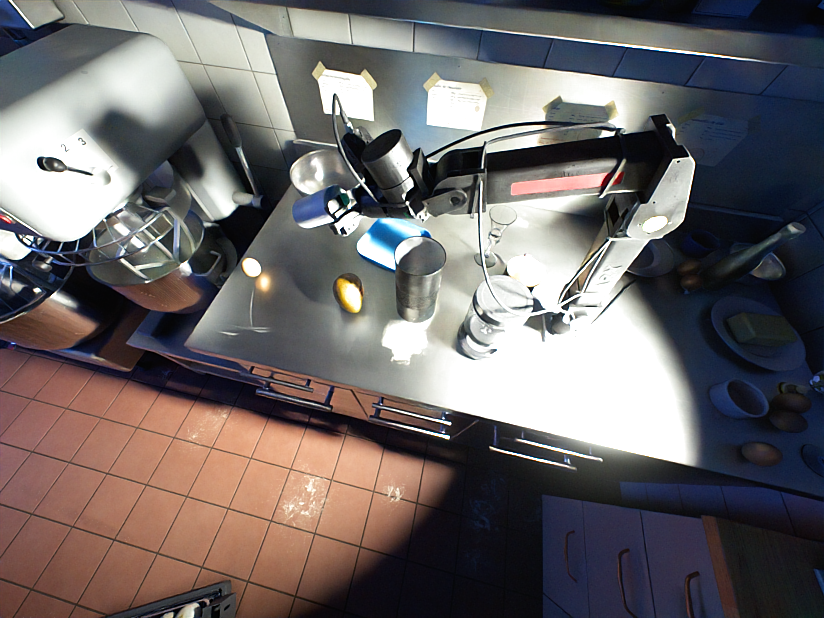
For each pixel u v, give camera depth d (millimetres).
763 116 627
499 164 356
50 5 735
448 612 1101
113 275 916
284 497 1271
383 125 825
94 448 1349
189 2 685
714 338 702
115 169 646
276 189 1134
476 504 1274
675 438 587
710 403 624
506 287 535
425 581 1143
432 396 617
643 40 382
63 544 1175
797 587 476
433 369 647
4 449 1338
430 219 883
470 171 353
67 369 1531
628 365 663
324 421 1431
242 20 692
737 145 681
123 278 954
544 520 1148
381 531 1219
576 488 1313
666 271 778
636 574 686
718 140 679
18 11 689
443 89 715
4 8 688
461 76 686
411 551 1189
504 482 1319
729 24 364
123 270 961
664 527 640
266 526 1219
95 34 665
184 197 783
